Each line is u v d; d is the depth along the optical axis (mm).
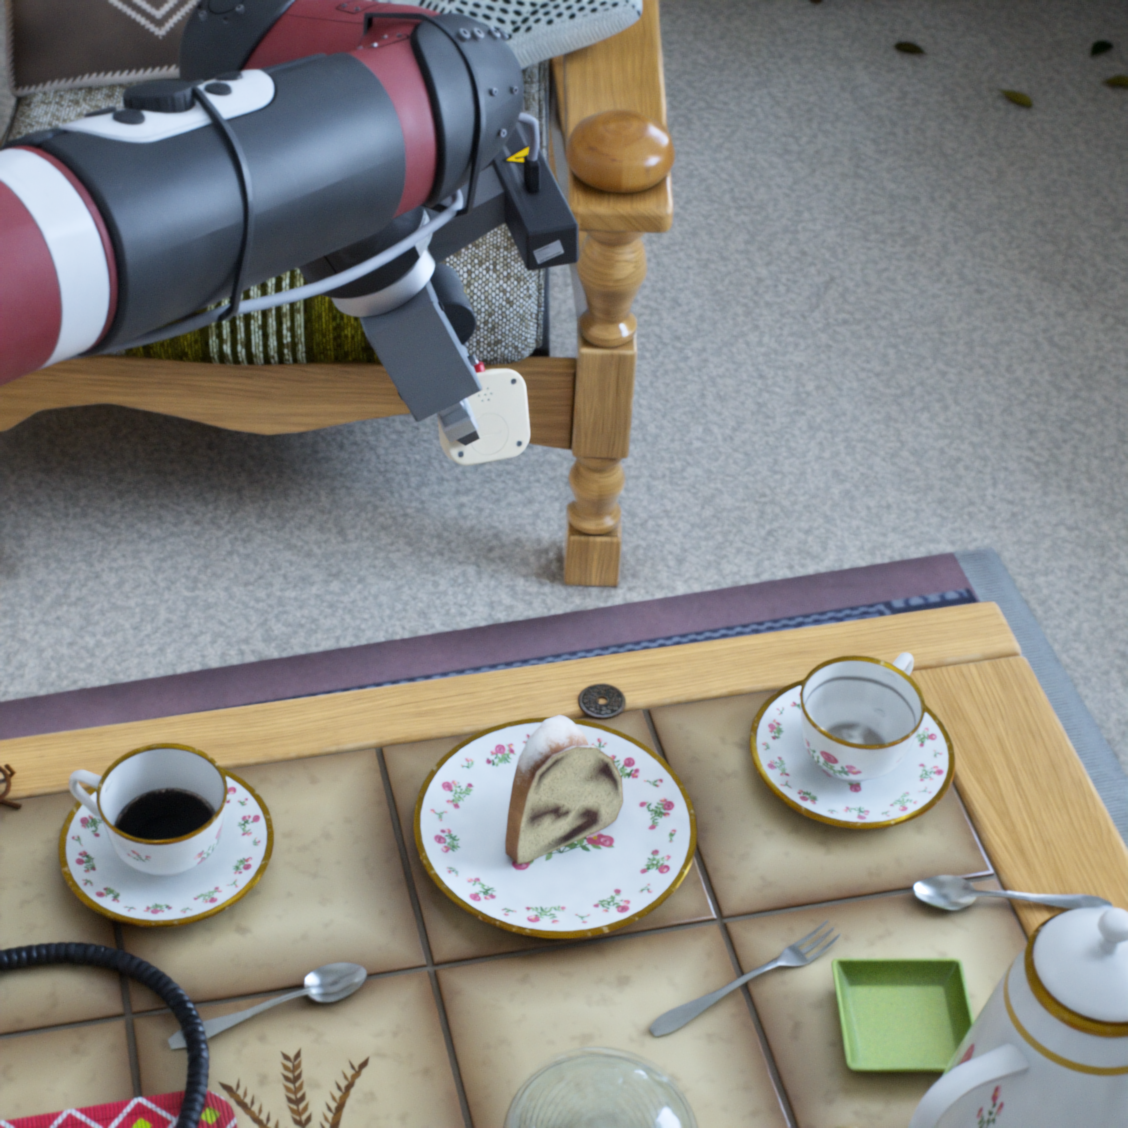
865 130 3288
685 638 2530
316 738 1657
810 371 2886
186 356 2346
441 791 1604
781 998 1500
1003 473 2752
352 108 1027
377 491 2707
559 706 1685
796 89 3363
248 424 2462
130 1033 1474
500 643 2519
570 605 2575
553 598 2582
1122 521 2694
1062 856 1591
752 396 2848
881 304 2990
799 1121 1433
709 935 1536
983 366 2900
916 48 3443
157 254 941
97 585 2583
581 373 2383
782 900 1559
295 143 998
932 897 1560
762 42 3457
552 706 1684
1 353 899
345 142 1020
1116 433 2810
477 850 1575
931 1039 1473
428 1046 1468
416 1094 1442
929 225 3121
